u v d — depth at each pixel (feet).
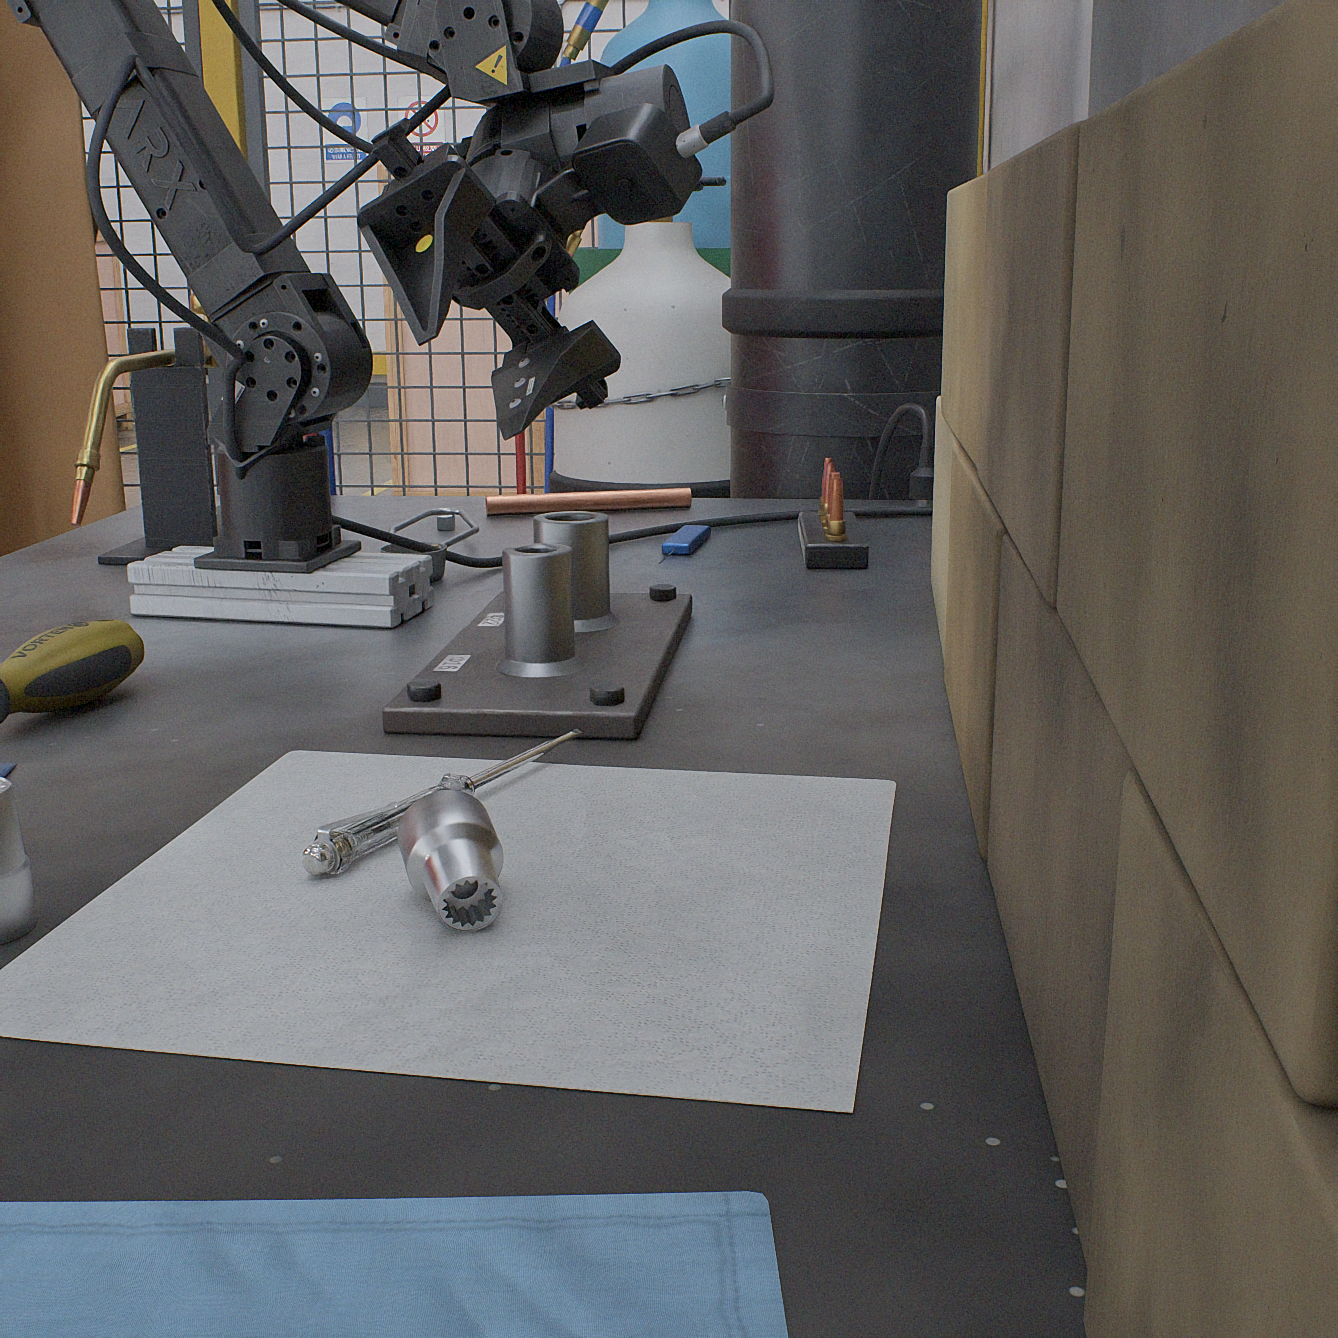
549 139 2.582
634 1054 1.338
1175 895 0.738
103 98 2.731
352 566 2.910
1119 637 0.931
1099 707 1.039
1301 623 0.541
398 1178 1.165
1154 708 0.813
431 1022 1.396
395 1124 1.238
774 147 4.395
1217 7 2.547
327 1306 1.017
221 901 1.655
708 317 5.739
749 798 1.959
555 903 1.645
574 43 6.612
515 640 2.393
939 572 2.797
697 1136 1.218
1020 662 1.458
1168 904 0.754
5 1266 1.056
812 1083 1.289
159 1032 1.379
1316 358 0.528
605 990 1.455
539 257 2.477
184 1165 1.181
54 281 6.914
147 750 2.173
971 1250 1.074
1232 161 0.657
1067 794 1.166
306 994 1.450
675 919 1.608
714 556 3.501
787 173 4.386
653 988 1.458
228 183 2.756
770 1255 1.067
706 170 6.406
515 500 4.032
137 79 2.719
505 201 2.427
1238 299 0.643
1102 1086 0.941
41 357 6.994
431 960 1.518
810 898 1.657
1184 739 0.735
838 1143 1.207
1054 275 1.252
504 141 2.593
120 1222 1.106
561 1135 1.221
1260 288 0.606
